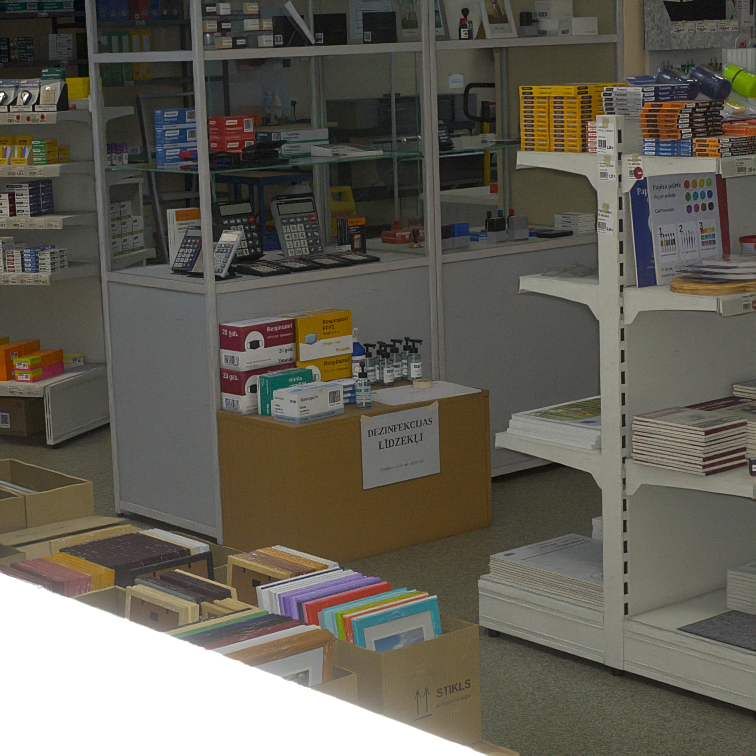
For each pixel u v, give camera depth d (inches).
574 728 167.80
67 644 14.61
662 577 182.11
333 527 221.01
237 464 225.38
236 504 226.68
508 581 192.63
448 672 147.13
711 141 164.66
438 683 146.60
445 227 251.77
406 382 240.91
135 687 13.58
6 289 310.44
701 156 165.84
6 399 300.83
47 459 283.85
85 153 300.92
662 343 178.47
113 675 13.85
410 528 228.51
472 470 233.84
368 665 143.92
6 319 311.41
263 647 132.22
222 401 226.54
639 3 265.09
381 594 152.12
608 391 176.46
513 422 189.16
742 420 171.62
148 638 14.68
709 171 164.56
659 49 263.34
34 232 306.72
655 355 178.04
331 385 221.91
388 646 147.63
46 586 158.17
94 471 274.82
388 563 221.90
